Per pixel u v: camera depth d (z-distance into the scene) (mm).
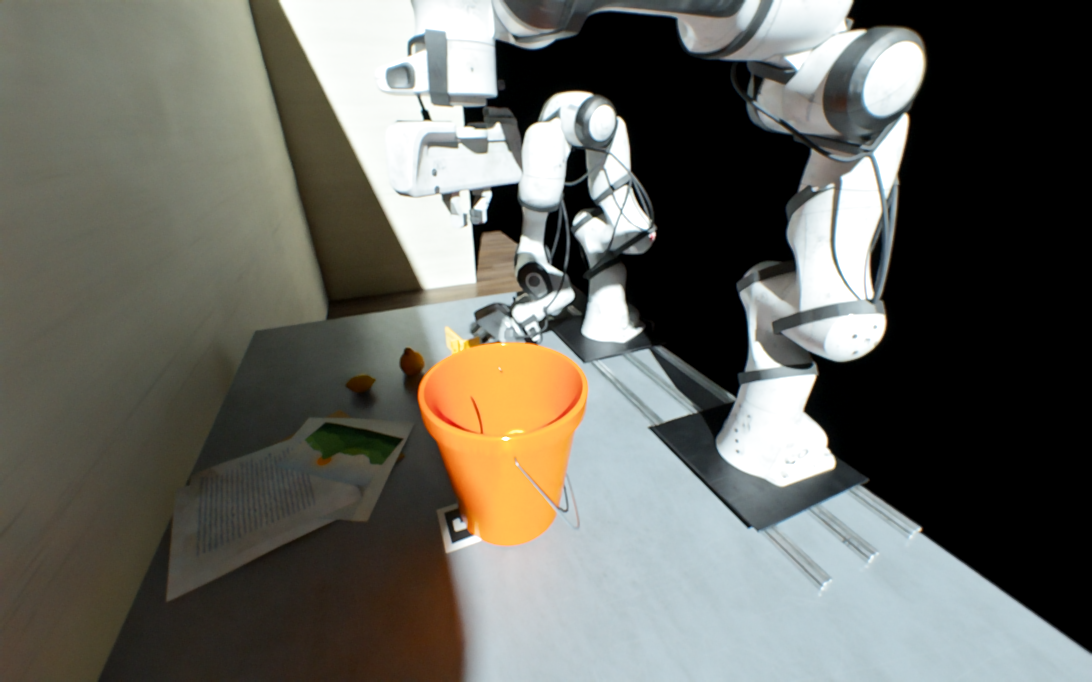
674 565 651
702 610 590
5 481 520
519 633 563
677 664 531
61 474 602
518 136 539
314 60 2783
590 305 1270
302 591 612
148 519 769
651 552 670
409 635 560
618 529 708
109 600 646
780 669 526
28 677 503
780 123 535
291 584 621
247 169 1839
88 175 783
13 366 560
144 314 876
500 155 522
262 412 993
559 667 527
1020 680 517
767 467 770
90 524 637
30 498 549
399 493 776
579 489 786
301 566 647
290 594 608
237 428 940
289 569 642
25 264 608
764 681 515
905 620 579
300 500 753
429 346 1293
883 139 501
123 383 771
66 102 760
